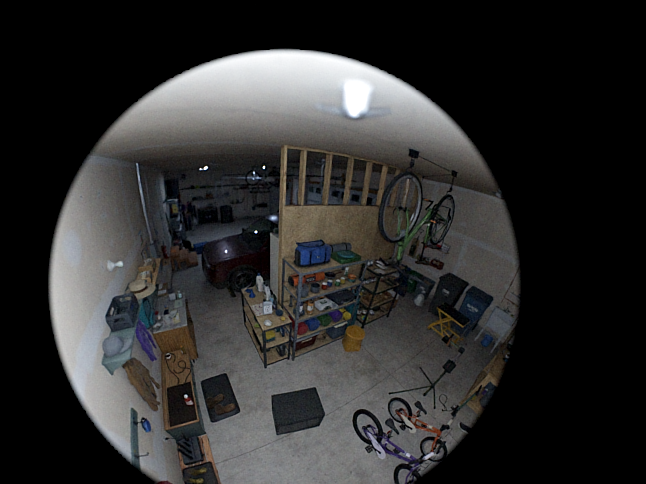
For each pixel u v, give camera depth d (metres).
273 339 3.001
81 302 0.989
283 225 2.496
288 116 0.932
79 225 1.044
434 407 2.353
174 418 1.865
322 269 2.500
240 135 1.473
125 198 2.157
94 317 1.125
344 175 7.006
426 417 2.266
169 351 2.747
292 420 2.026
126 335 1.313
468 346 3.405
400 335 3.805
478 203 3.288
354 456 1.936
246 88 0.557
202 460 1.714
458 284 3.691
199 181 10.055
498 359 2.065
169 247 5.864
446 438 1.920
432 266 4.614
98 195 1.362
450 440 1.878
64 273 0.836
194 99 0.608
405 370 3.048
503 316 3.105
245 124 1.110
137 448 1.031
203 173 9.930
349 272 3.571
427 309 4.596
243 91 0.583
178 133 1.176
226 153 2.841
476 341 3.508
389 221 3.404
